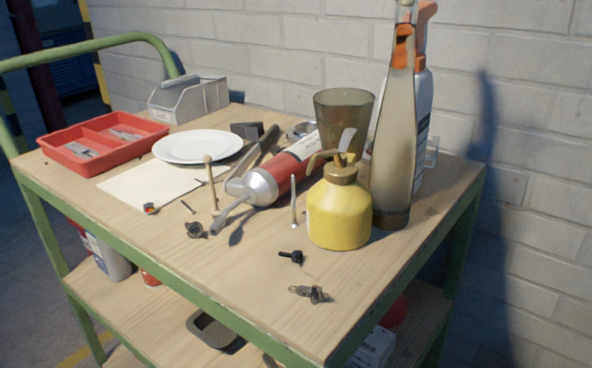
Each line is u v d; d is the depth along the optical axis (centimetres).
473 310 90.1
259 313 44.2
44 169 77.5
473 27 66.2
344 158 49.5
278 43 93.2
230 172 72.4
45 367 137.4
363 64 82.0
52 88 253.4
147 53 126.9
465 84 71.0
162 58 111.7
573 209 68.0
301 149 65.9
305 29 87.0
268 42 94.9
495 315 86.9
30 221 217.7
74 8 357.9
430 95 55.7
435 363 96.1
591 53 57.4
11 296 168.3
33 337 149.0
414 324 80.5
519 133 68.7
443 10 68.0
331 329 41.8
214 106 99.4
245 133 81.6
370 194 51.9
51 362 139.2
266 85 101.0
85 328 106.4
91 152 80.6
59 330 151.6
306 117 97.3
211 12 102.2
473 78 69.7
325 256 51.7
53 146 84.5
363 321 44.0
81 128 88.1
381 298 46.7
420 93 52.5
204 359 76.0
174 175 71.6
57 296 167.4
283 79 96.8
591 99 59.8
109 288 93.5
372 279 47.8
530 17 60.4
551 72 61.8
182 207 63.3
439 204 60.5
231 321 47.2
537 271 76.8
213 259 52.3
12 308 162.2
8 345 146.0
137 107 144.4
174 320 84.5
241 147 77.4
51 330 151.7
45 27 344.2
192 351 77.6
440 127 77.3
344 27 81.1
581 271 71.3
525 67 63.8
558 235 71.5
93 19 138.8
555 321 78.5
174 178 70.7
